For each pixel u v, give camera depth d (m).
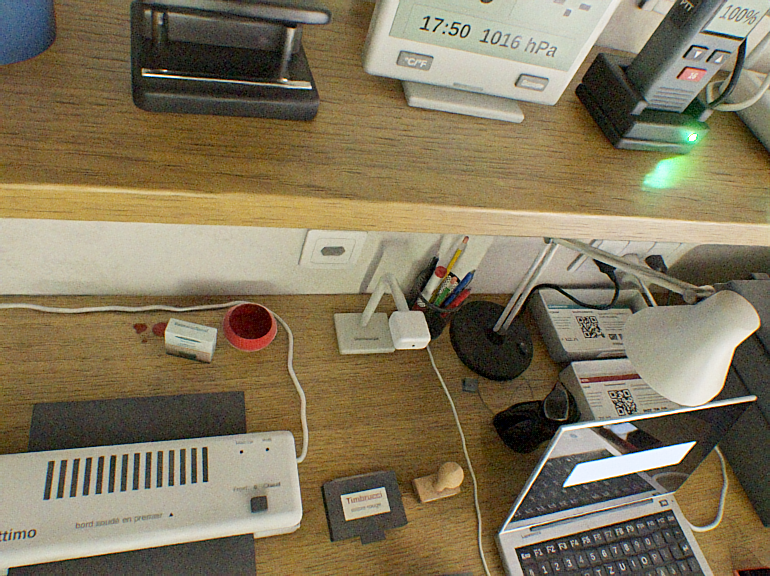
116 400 0.654
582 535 0.732
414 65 0.390
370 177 0.342
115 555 0.560
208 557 0.583
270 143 0.335
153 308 0.769
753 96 0.519
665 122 0.442
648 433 0.652
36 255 0.674
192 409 0.673
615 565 0.721
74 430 0.620
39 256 0.677
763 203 0.470
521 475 0.779
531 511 0.684
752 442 0.853
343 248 0.786
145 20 0.326
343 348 0.809
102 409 0.643
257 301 0.830
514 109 0.428
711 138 0.518
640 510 0.781
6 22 0.292
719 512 0.830
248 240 0.731
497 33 0.382
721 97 0.507
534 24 0.380
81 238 0.666
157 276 0.756
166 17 0.322
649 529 0.765
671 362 0.553
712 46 0.410
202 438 0.622
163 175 0.295
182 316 0.779
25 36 0.306
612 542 0.739
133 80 0.312
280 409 0.737
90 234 0.663
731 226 0.438
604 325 0.999
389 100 0.400
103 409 0.643
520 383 0.877
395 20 0.363
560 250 0.909
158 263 0.733
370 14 0.473
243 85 0.336
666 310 0.583
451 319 0.917
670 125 0.443
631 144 0.449
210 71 0.336
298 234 0.741
